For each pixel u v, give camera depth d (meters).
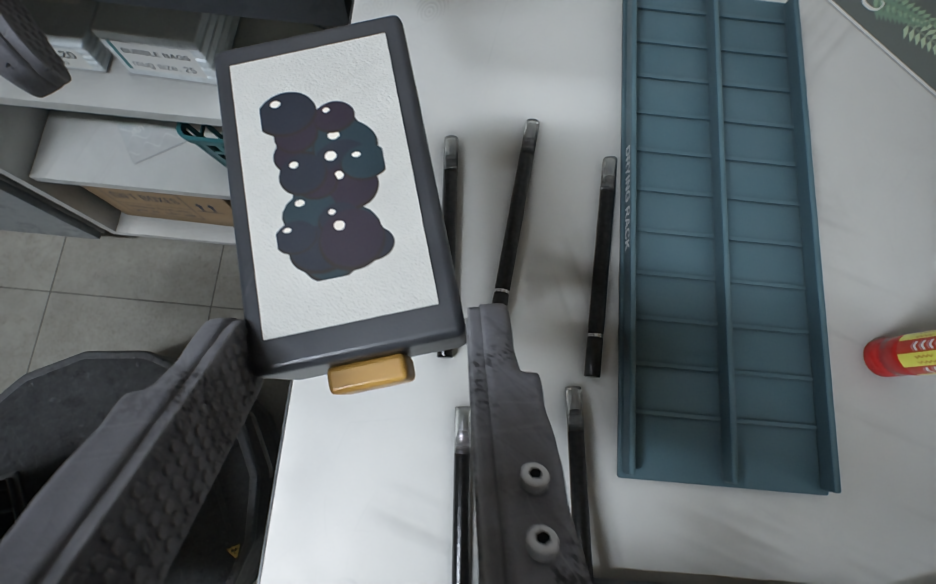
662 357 0.305
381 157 0.142
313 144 0.144
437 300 0.133
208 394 0.114
